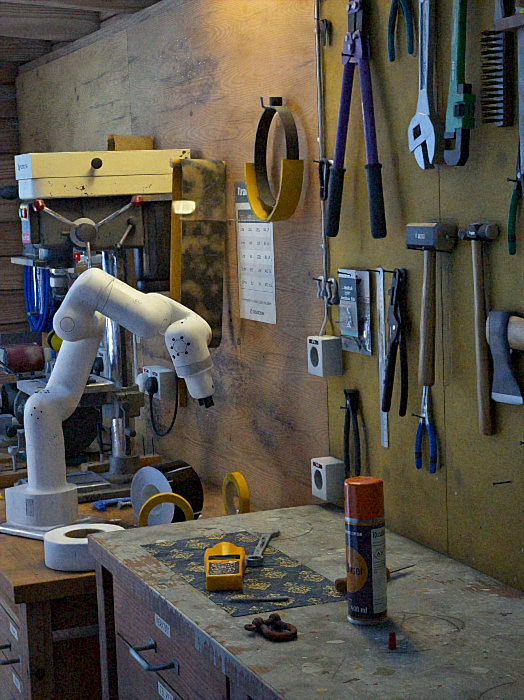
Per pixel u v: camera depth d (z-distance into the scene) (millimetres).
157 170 3171
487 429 2074
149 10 3526
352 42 2371
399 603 2009
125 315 2801
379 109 2355
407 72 2253
